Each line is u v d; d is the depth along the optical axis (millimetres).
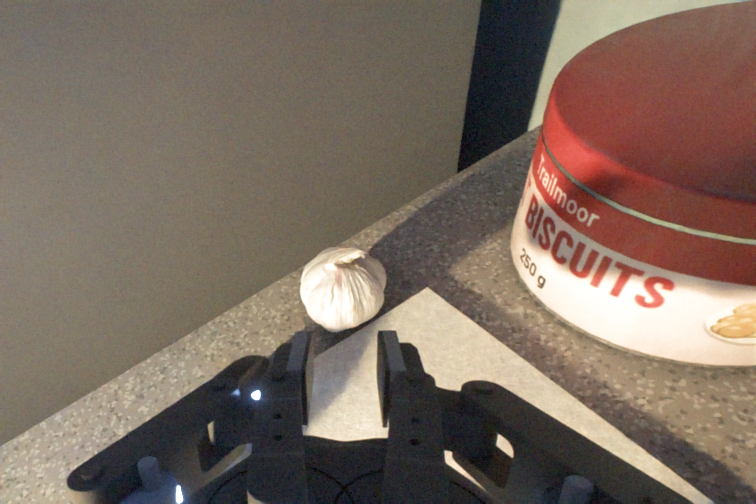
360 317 248
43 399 356
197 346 289
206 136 287
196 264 347
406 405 114
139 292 337
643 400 209
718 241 165
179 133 277
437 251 291
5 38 209
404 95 344
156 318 361
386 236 309
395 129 361
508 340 242
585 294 218
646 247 182
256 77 279
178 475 124
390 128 358
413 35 315
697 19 219
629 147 178
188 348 290
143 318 355
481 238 289
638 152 175
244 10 252
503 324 249
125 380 286
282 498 84
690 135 174
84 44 225
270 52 273
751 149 163
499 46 478
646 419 204
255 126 299
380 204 408
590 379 220
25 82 223
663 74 200
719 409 199
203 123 280
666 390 209
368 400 234
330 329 256
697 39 209
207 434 211
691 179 161
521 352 237
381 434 222
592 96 202
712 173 161
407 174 401
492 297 261
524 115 495
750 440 190
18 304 295
